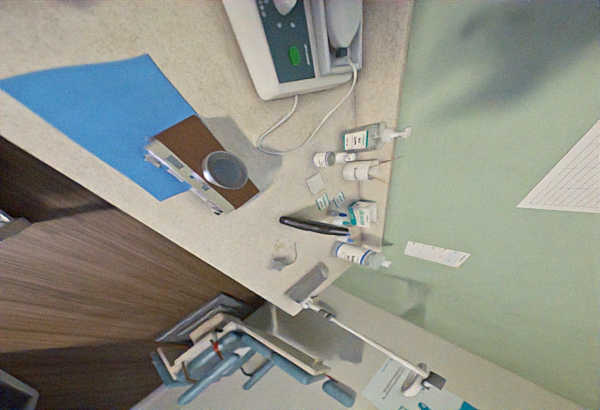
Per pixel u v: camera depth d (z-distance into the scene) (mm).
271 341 1105
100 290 923
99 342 1055
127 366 1265
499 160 343
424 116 355
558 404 942
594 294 441
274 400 1287
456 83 297
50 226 704
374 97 363
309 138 358
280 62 217
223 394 1407
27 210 649
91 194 731
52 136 173
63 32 151
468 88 294
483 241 499
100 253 846
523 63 248
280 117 303
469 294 723
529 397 986
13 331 791
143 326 1185
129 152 211
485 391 1048
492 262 538
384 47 299
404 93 345
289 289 619
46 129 169
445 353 1235
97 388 1202
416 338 1351
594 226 341
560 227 372
